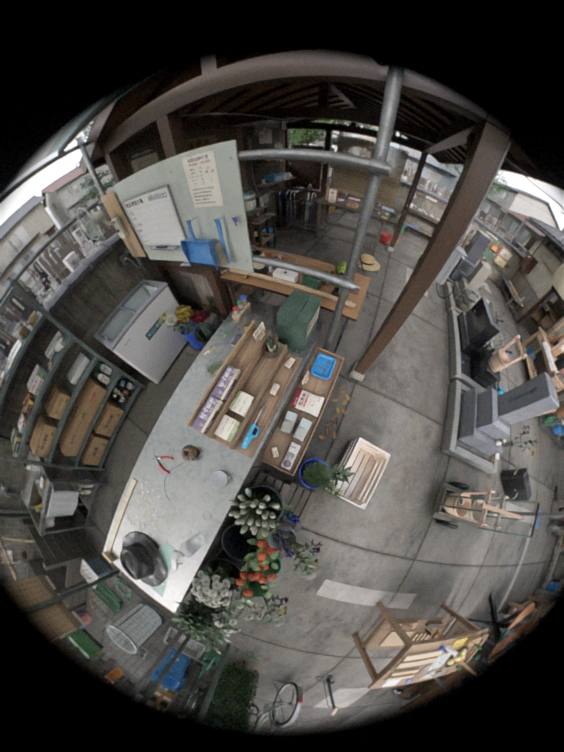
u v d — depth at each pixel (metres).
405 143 0.993
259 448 0.906
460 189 0.289
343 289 0.930
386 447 1.700
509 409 1.009
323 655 0.803
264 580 0.555
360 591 1.164
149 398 1.899
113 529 0.689
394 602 1.056
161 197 0.612
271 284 1.497
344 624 0.999
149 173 0.460
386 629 0.768
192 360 2.062
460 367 1.847
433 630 0.631
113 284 1.305
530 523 1.032
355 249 0.692
